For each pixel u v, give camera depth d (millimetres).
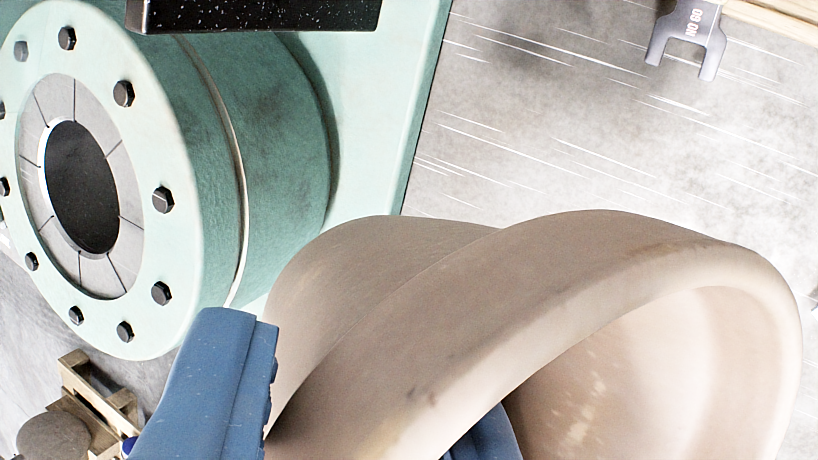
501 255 72
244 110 323
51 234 374
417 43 361
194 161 286
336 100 400
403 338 65
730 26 301
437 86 392
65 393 2446
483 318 62
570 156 367
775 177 315
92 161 397
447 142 402
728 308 98
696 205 341
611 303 62
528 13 349
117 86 281
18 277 2579
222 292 336
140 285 333
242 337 66
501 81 371
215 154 299
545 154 374
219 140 302
